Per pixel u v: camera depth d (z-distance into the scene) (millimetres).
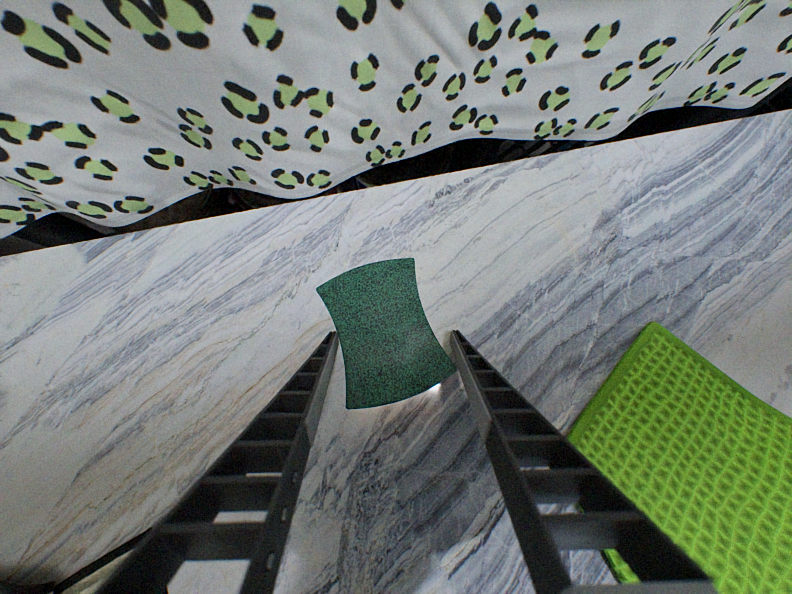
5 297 195
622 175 217
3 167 150
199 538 72
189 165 195
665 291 187
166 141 175
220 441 164
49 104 138
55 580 144
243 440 97
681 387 163
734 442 151
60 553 148
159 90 141
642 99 197
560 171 220
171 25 108
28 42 118
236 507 89
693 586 60
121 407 171
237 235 207
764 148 223
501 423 109
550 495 89
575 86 186
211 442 163
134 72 133
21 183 162
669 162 220
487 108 206
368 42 141
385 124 190
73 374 177
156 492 156
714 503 141
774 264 191
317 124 167
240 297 192
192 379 175
